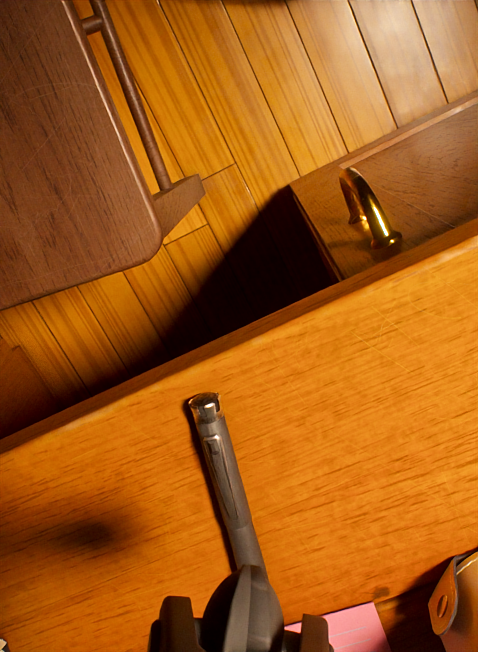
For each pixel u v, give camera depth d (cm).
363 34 88.5
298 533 28.4
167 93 91.2
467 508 27.9
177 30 88.4
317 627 14.1
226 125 92.7
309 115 92.2
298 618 30.0
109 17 69.5
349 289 25.3
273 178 95.3
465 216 38.0
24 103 49.0
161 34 88.6
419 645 30.6
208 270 100.1
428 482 27.4
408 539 28.5
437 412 26.3
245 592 13.9
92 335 104.0
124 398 26.4
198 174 94.1
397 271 24.6
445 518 28.1
